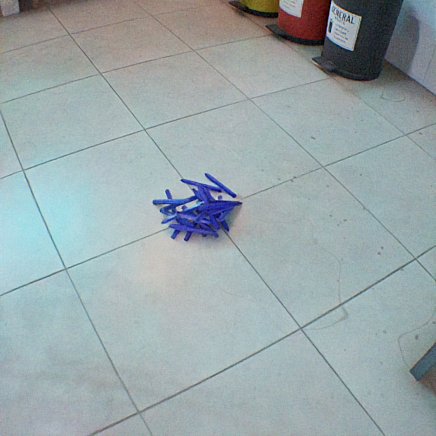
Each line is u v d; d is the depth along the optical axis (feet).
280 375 3.162
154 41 6.229
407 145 5.036
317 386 3.116
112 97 5.245
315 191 4.412
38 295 3.452
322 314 3.519
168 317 3.421
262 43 6.384
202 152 4.676
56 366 3.080
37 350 3.146
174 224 3.884
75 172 4.377
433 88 5.868
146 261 3.746
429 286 3.742
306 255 3.891
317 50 6.385
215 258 3.812
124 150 4.627
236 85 5.562
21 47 6.037
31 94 5.236
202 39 6.342
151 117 5.019
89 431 2.795
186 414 2.933
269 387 3.098
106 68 5.680
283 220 4.137
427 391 3.099
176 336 3.320
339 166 4.685
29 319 3.306
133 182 4.333
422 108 5.610
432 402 3.039
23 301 3.403
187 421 2.901
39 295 3.453
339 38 5.589
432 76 5.803
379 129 5.190
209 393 3.045
